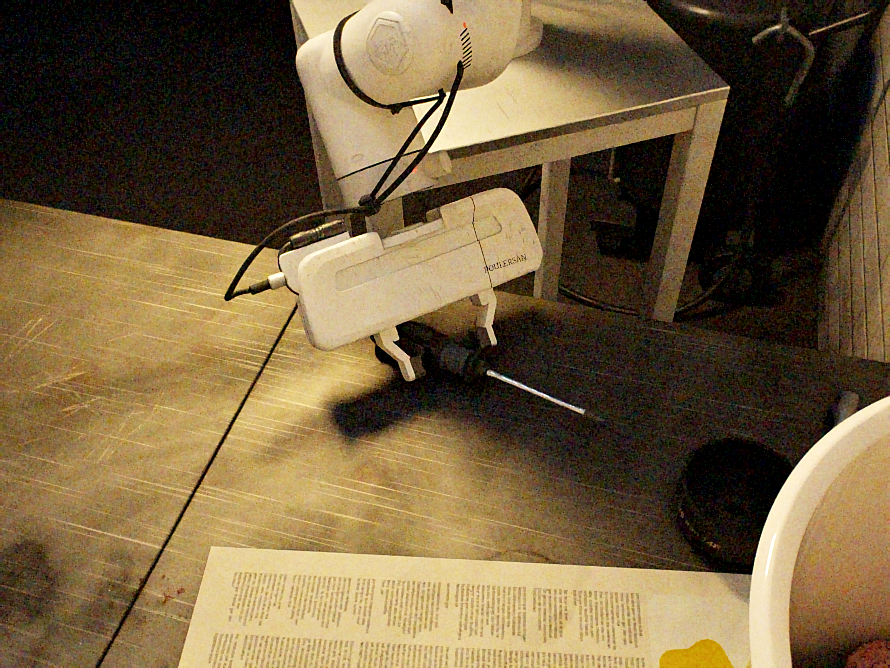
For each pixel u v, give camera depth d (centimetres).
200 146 245.3
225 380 71.8
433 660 55.8
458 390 70.5
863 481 37.3
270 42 282.0
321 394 70.6
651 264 120.9
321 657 56.1
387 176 63.9
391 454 66.5
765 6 158.9
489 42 63.1
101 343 74.9
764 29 159.1
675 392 69.8
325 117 65.3
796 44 163.5
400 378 71.5
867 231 166.3
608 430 67.5
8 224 85.7
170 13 296.4
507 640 56.5
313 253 65.3
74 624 58.1
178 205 228.2
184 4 300.4
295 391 70.9
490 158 95.0
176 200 229.6
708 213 191.2
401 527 62.3
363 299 66.4
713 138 103.3
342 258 65.7
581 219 220.4
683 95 97.5
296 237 65.9
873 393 69.2
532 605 58.1
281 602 58.6
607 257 210.9
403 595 58.8
